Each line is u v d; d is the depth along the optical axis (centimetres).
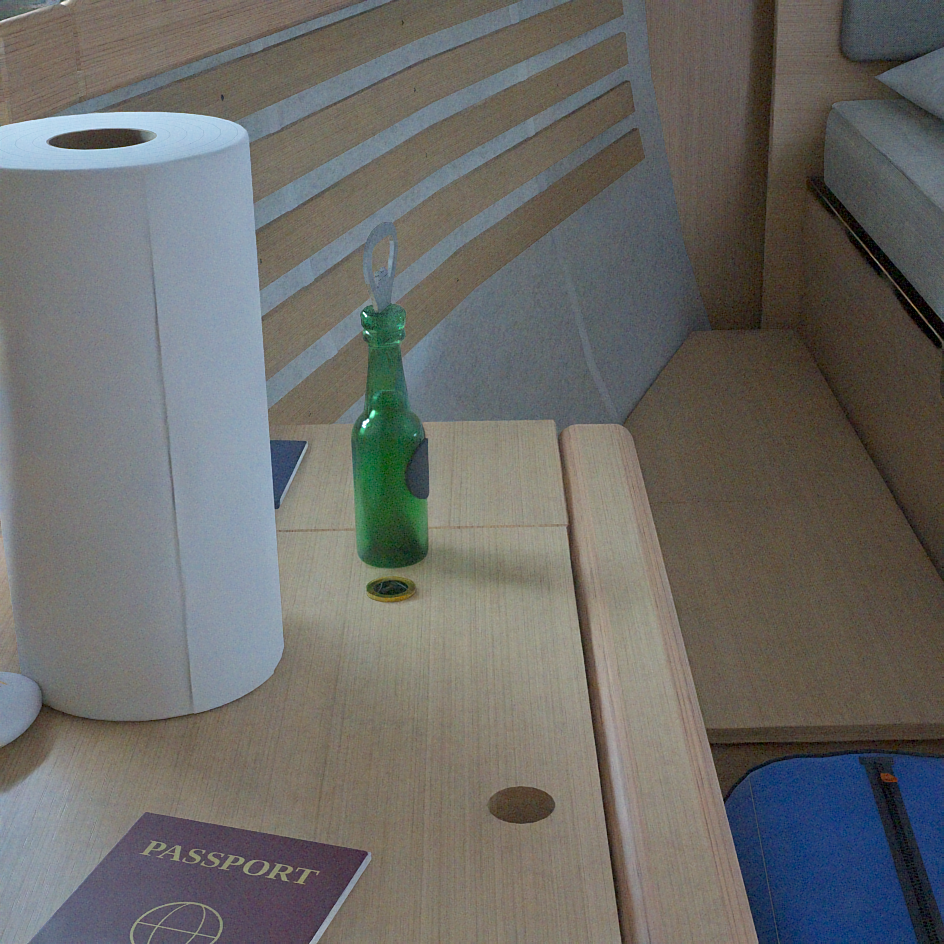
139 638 68.7
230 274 66.1
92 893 58.7
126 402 65.1
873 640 187.6
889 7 269.6
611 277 261.4
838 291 260.0
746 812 150.0
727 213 301.1
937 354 204.9
